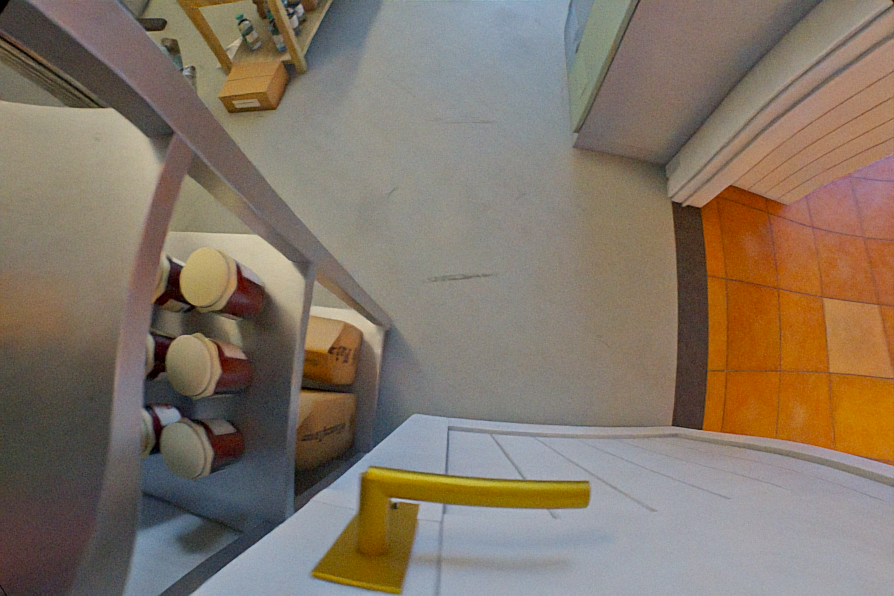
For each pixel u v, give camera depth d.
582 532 0.253
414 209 1.301
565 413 1.175
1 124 0.211
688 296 1.247
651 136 1.187
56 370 0.174
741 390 1.178
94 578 0.157
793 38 0.624
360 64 1.433
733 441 0.683
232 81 1.286
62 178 0.201
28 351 0.176
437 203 1.305
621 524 0.264
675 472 0.495
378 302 1.241
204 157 0.247
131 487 0.179
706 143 1.013
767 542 0.188
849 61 0.557
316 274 0.585
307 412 0.695
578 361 1.206
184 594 0.234
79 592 0.152
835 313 1.235
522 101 1.392
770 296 1.249
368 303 0.890
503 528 0.265
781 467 0.431
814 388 1.171
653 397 1.181
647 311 1.237
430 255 1.270
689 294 1.249
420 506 0.305
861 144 0.903
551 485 0.199
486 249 1.275
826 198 1.351
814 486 0.337
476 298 1.244
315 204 1.306
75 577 0.151
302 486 0.761
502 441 0.833
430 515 0.284
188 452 0.349
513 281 1.255
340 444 0.909
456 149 1.346
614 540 0.230
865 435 1.130
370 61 1.435
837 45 0.543
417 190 1.315
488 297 1.245
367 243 1.278
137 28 0.150
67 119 0.212
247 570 0.140
